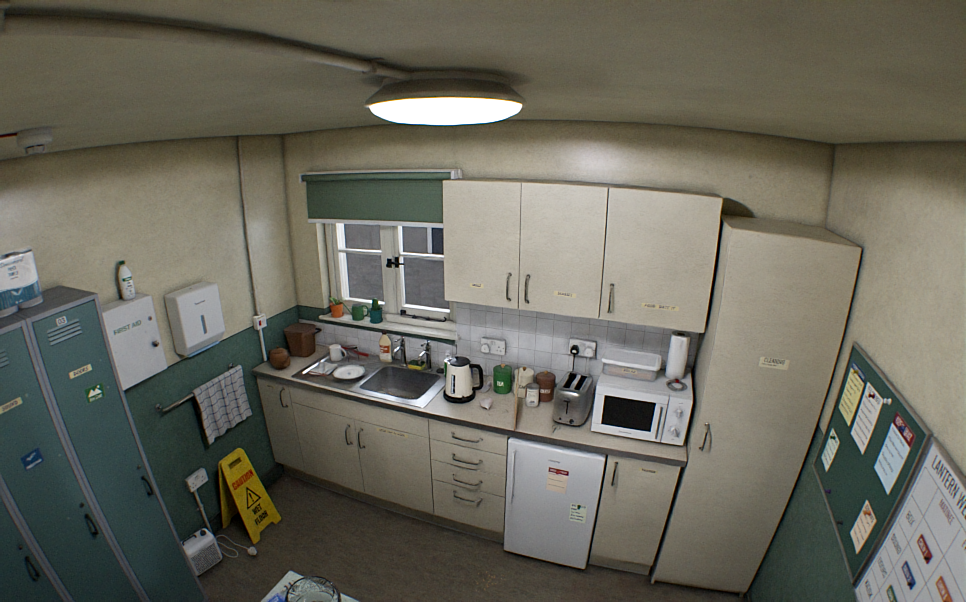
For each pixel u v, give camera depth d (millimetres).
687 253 1965
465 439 2432
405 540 2750
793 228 1812
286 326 3204
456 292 2444
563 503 2359
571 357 2651
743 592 2184
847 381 1511
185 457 2445
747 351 1790
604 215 2047
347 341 3210
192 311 2286
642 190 1950
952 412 835
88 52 415
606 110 1629
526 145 2356
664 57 661
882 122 887
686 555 2213
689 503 2111
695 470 2045
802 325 1669
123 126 1206
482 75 911
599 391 2196
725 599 2204
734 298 1746
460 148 2487
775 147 1913
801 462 1836
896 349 1179
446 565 2568
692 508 2113
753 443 1899
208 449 2615
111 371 1605
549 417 2433
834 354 1648
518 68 855
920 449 936
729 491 2013
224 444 2740
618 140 2184
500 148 2410
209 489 2630
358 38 586
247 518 2605
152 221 2089
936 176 962
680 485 2121
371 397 2622
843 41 400
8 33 238
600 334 2544
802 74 610
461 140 2469
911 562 845
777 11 364
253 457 3000
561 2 437
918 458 938
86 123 973
